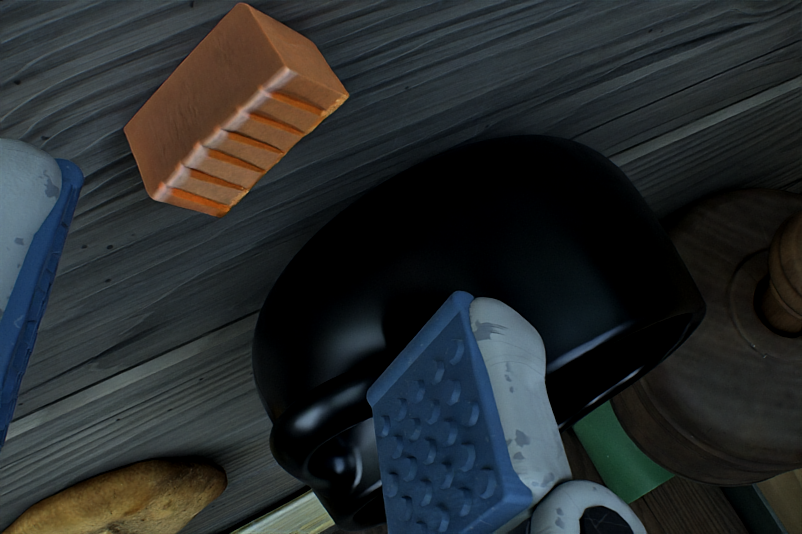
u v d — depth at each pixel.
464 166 0.136
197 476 0.235
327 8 0.105
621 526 0.070
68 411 0.170
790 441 0.232
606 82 0.167
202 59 0.097
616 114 0.184
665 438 0.277
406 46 0.122
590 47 0.150
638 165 0.220
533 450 0.071
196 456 0.244
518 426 0.073
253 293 0.168
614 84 0.169
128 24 0.090
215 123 0.094
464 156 0.139
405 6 0.113
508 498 0.067
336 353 0.134
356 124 0.134
